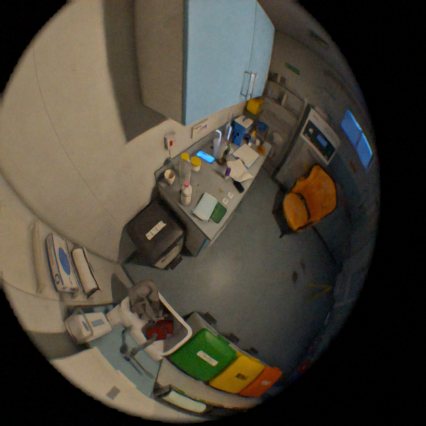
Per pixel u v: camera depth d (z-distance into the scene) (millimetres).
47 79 145
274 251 1518
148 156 829
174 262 1381
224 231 1727
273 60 1189
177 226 985
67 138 363
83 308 319
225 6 145
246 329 975
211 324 1080
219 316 1131
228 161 1155
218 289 1322
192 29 191
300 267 1293
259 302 1158
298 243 1522
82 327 181
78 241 677
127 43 303
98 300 501
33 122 180
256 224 1766
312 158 1212
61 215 489
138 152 745
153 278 1392
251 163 1153
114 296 712
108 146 564
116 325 400
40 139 245
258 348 746
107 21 165
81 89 300
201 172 1074
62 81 210
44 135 256
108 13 134
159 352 421
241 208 1914
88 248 795
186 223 995
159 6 150
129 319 530
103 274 801
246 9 161
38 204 331
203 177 1047
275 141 1903
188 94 348
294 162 1550
